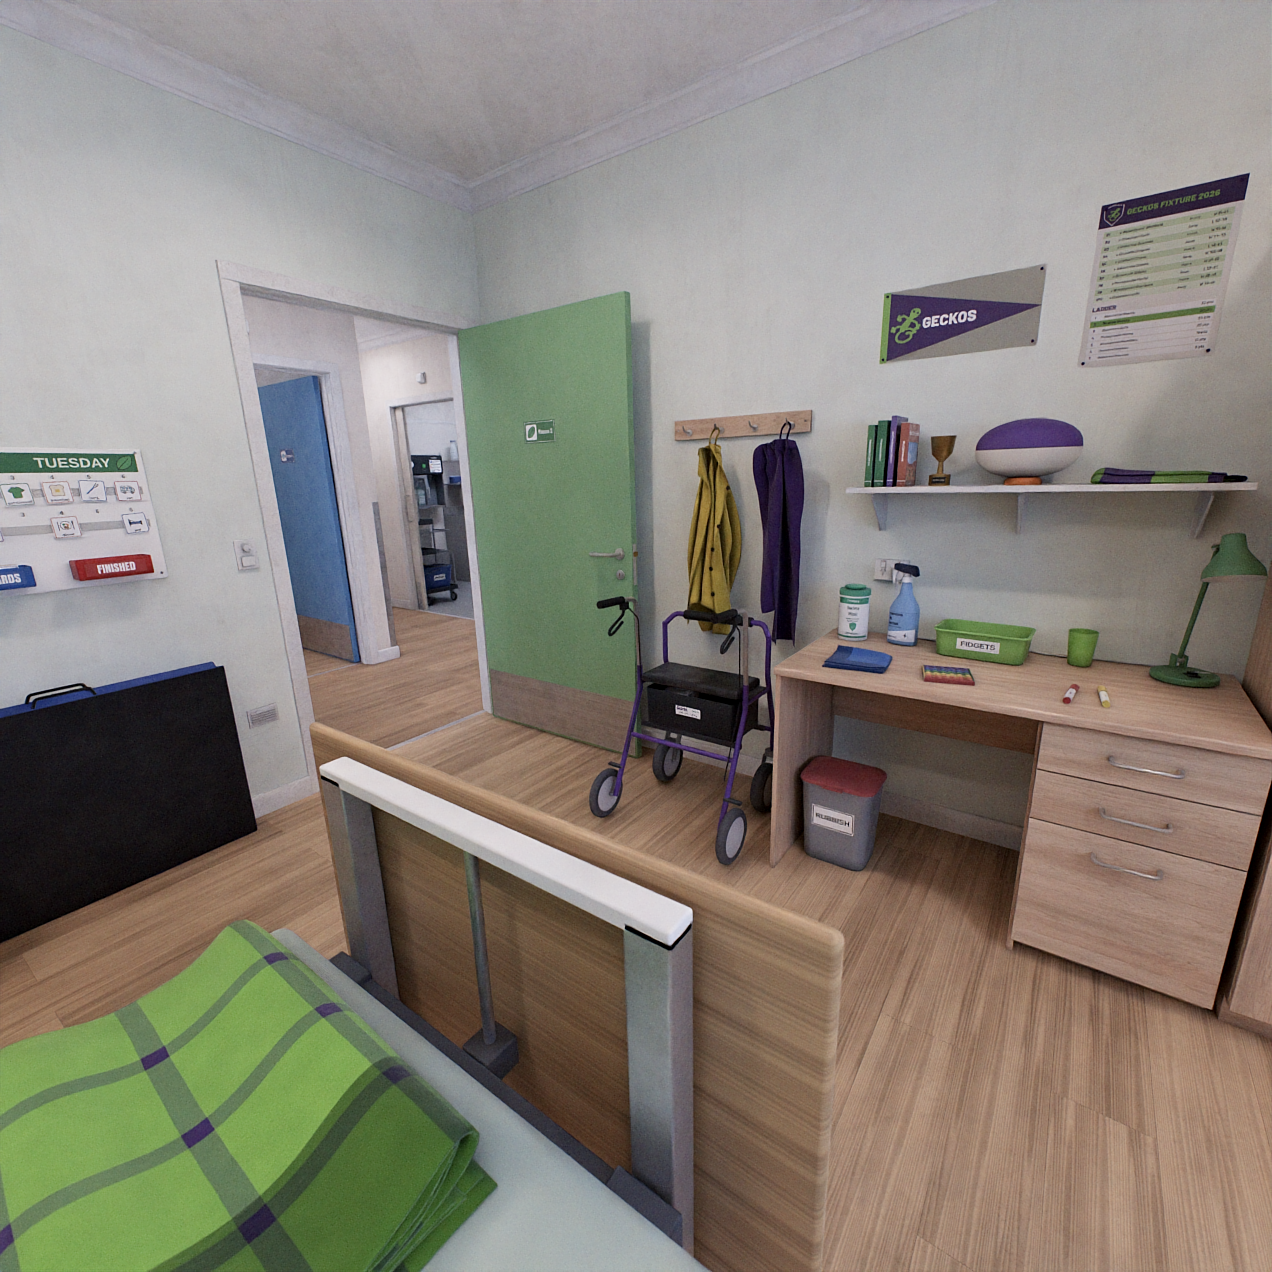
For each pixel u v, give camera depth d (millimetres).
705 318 2473
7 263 1816
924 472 2135
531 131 2511
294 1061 738
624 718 2985
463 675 4374
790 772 2165
